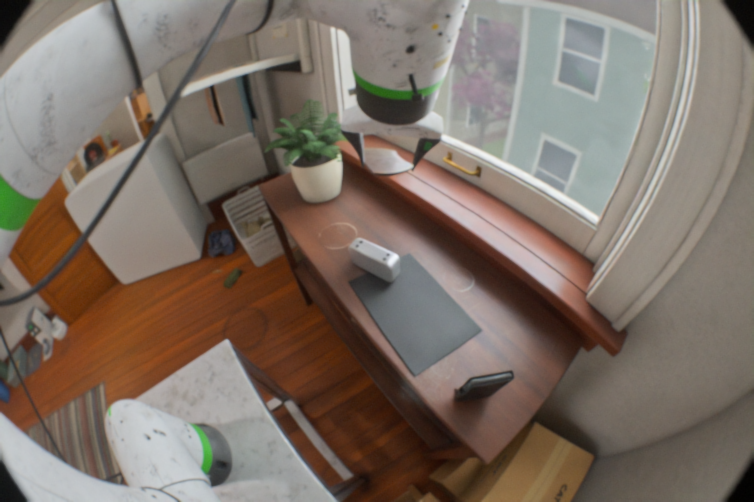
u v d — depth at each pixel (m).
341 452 0.858
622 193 0.348
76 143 0.091
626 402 0.362
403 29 0.153
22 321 0.751
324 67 0.745
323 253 0.622
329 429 0.928
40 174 0.066
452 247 0.619
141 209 1.205
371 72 0.212
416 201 0.653
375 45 0.176
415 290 0.535
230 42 1.210
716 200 0.127
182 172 1.545
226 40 1.183
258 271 1.547
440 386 0.398
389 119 0.280
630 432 0.349
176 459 0.219
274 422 0.454
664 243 0.230
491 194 0.637
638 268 0.283
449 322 0.479
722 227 0.134
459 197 0.629
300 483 0.361
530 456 0.449
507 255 0.490
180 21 0.101
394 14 0.140
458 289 0.535
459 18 0.151
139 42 0.086
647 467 0.225
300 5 0.166
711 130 0.102
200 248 1.630
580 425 0.514
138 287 1.464
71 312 1.147
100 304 1.334
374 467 0.812
